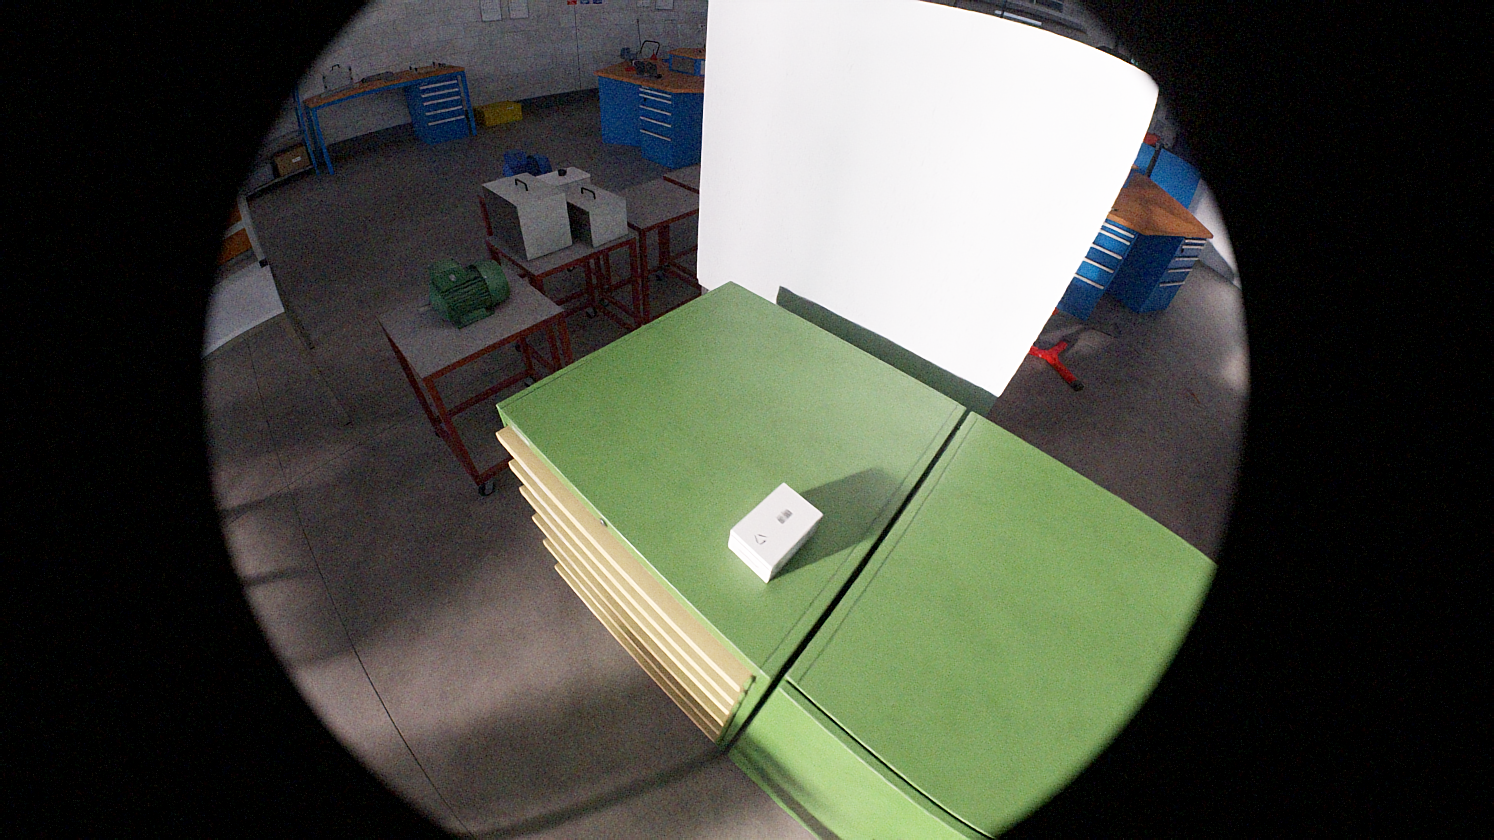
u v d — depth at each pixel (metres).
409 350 1.574
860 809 0.707
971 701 0.631
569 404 1.015
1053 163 0.871
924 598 0.750
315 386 2.392
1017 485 0.938
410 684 1.423
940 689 0.644
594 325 2.974
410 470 2.065
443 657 1.508
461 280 1.621
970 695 0.637
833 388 1.117
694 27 8.423
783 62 1.140
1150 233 2.919
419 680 1.438
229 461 1.951
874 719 0.612
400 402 2.365
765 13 1.097
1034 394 2.802
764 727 0.820
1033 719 0.608
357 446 2.130
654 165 5.299
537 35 6.441
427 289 3.155
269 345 2.610
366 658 1.457
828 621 0.716
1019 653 0.684
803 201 1.325
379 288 3.134
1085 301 3.454
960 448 1.004
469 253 3.555
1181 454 2.499
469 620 1.616
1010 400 2.743
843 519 0.854
